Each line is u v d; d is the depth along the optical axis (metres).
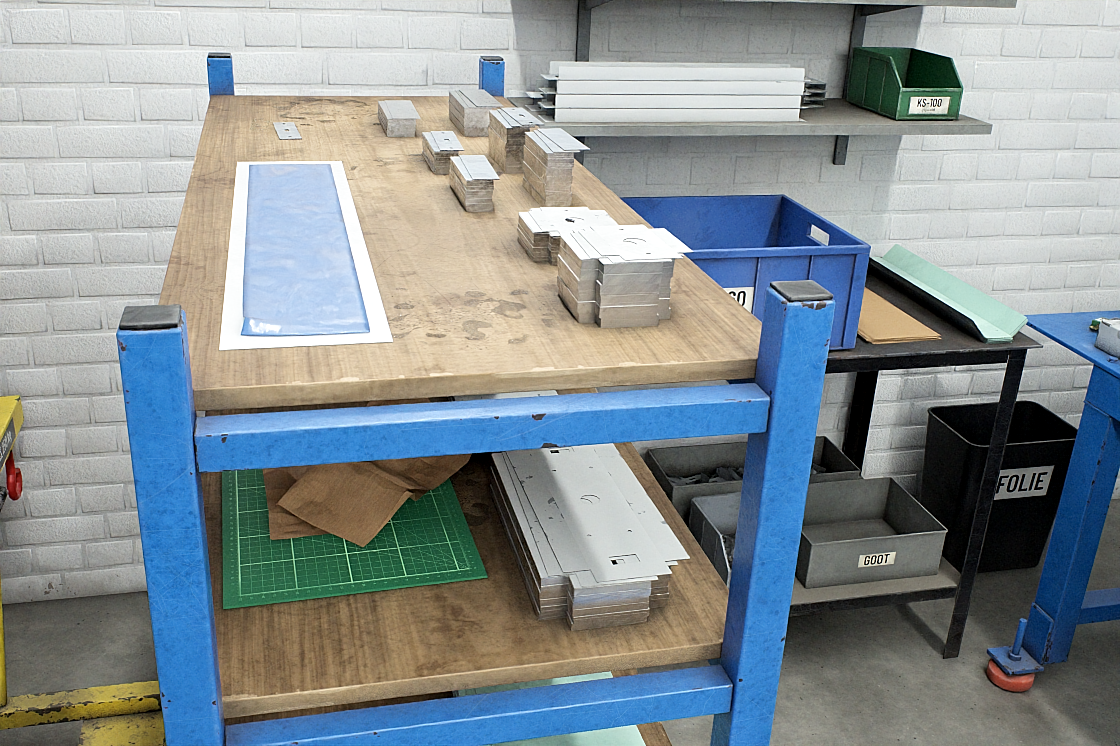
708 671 0.963
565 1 2.403
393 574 1.042
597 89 2.178
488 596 1.021
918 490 3.175
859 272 2.139
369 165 1.418
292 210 1.198
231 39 2.274
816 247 2.096
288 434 0.760
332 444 0.771
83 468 2.560
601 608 0.976
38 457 2.527
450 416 0.787
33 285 2.373
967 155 2.786
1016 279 2.968
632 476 1.149
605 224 1.094
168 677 0.807
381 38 2.343
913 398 3.046
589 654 0.949
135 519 2.640
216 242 1.085
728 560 2.527
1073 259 2.986
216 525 1.114
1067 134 2.831
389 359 0.832
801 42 2.566
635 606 0.984
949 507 2.891
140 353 0.708
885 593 2.491
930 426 2.939
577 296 0.916
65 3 2.179
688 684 0.946
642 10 2.450
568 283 0.943
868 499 2.758
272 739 0.863
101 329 2.447
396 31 2.345
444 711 0.901
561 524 1.054
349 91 2.371
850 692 2.482
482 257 1.077
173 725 0.824
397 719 0.890
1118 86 2.811
